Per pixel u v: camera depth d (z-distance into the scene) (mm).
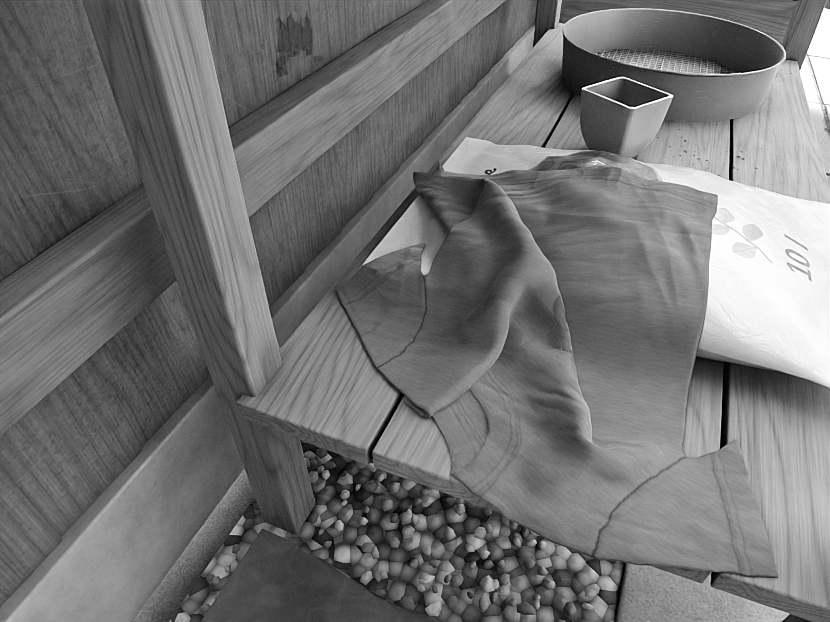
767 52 984
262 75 572
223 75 524
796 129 881
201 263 404
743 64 1045
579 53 938
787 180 761
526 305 522
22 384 369
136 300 445
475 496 431
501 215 564
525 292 514
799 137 860
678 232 542
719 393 489
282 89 613
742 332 477
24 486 435
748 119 908
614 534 394
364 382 504
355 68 666
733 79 850
